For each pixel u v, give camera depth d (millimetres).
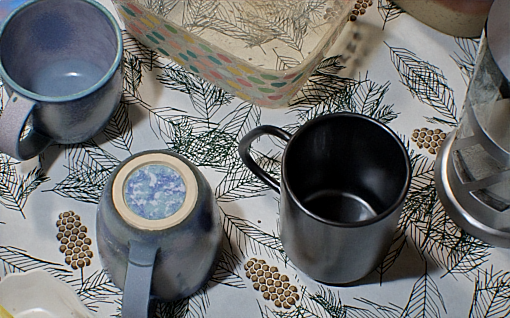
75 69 1014
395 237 968
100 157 993
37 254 956
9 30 945
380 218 853
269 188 984
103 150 996
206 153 996
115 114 1010
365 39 1045
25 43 976
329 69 1031
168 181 884
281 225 926
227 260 957
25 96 913
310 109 1015
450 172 964
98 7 944
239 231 967
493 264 961
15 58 972
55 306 930
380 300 946
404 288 950
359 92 1022
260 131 908
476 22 1017
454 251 964
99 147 997
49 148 995
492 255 964
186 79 1025
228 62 959
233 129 1006
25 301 930
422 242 967
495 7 818
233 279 951
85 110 930
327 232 863
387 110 1016
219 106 1015
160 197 879
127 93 1018
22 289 929
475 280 954
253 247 962
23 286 929
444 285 952
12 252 957
